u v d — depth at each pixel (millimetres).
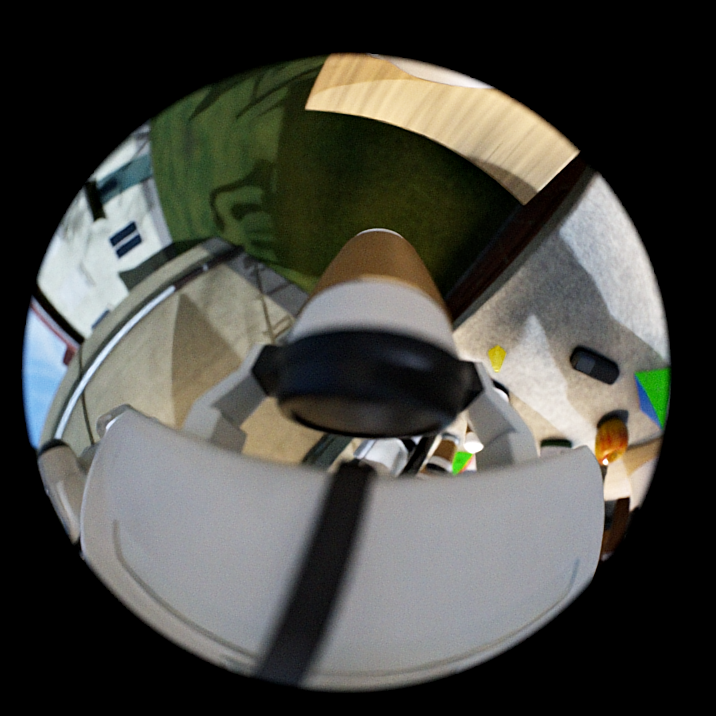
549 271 93
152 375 1023
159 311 1254
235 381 56
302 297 1663
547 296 111
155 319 1210
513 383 209
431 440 329
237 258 1752
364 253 56
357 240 70
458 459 424
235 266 1685
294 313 1561
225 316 1409
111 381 834
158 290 1343
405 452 472
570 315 98
